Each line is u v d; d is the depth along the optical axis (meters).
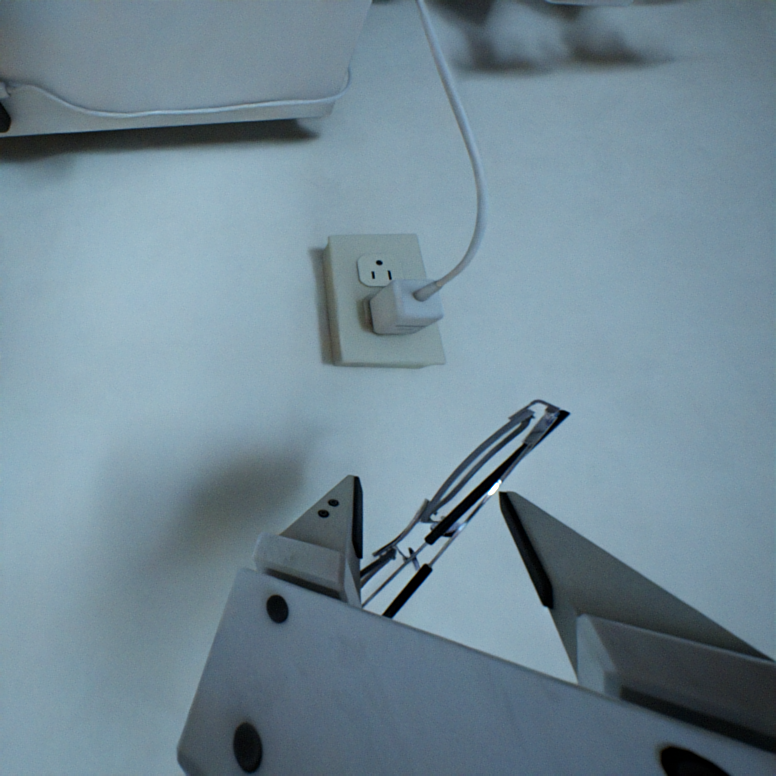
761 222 0.234
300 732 0.057
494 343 0.225
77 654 0.188
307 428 0.218
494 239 0.253
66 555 0.207
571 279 0.235
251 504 0.206
